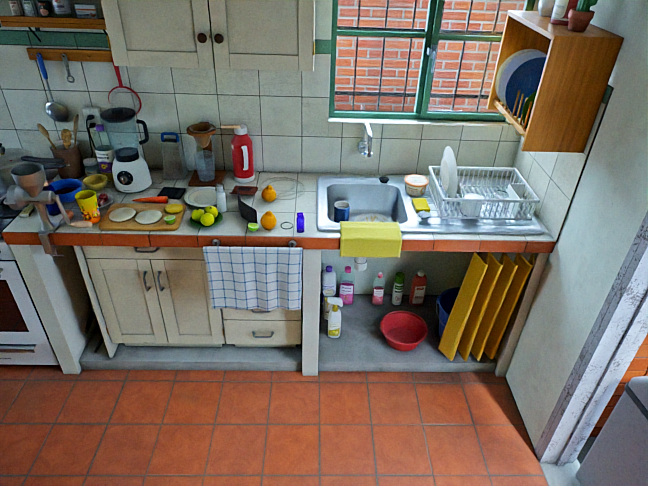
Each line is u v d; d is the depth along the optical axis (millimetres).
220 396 2424
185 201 2236
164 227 2023
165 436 2231
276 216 2154
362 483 2079
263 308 2167
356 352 2600
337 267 2889
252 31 1853
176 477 2074
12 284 2165
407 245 2056
